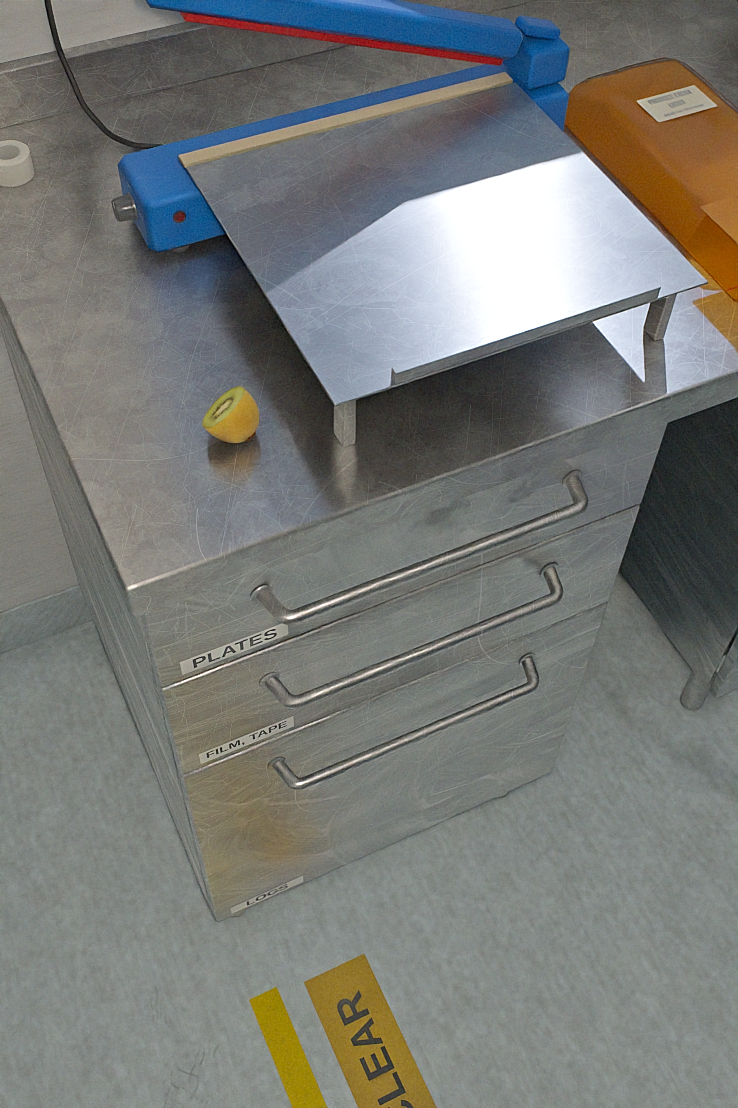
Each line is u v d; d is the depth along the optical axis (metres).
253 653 1.037
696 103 1.162
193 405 0.966
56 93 1.189
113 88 1.212
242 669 1.044
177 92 1.237
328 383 0.886
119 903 1.627
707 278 1.076
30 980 1.562
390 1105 1.479
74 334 1.014
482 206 1.019
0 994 1.551
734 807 1.734
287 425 0.955
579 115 1.197
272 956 1.588
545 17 1.344
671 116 1.147
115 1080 1.490
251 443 0.943
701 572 1.606
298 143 1.068
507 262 0.975
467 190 1.032
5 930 1.602
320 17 0.985
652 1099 1.491
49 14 1.122
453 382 0.989
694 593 1.642
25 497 1.633
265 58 1.264
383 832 1.502
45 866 1.657
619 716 1.821
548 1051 1.523
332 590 1.011
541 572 1.153
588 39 1.318
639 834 1.705
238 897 1.448
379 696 1.209
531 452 0.955
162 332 1.018
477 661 1.246
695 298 1.059
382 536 0.983
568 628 1.285
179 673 1.002
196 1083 1.490
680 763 1.775
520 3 1.357
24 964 1.575
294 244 0.983
